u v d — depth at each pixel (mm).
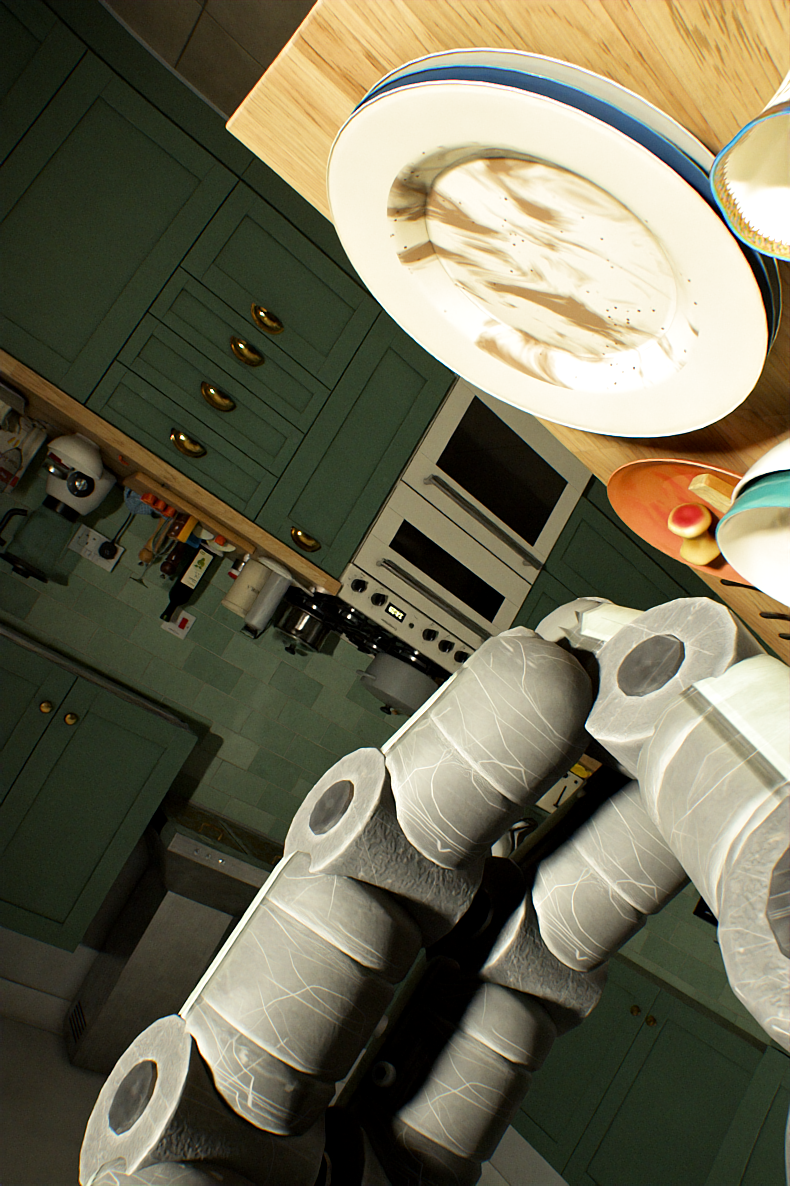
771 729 62
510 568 2529
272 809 2851
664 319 435
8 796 2110
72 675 2156
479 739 79
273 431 2097
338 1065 75
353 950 76
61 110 1743
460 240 466
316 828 84
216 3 1639
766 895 51
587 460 698
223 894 2404
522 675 79
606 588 2740
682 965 2938
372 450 2243
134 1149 67
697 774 64
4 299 1751
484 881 95
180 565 2587
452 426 2329
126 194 1847
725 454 576
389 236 476
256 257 2019
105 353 1866
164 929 2446
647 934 3123
